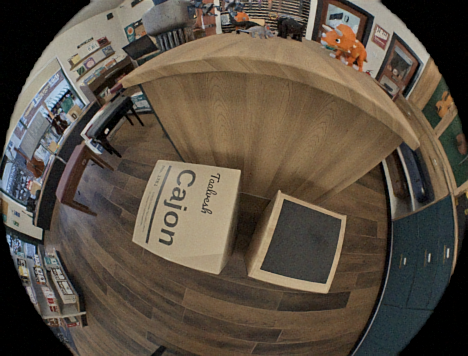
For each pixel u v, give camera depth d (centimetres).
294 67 15.3
